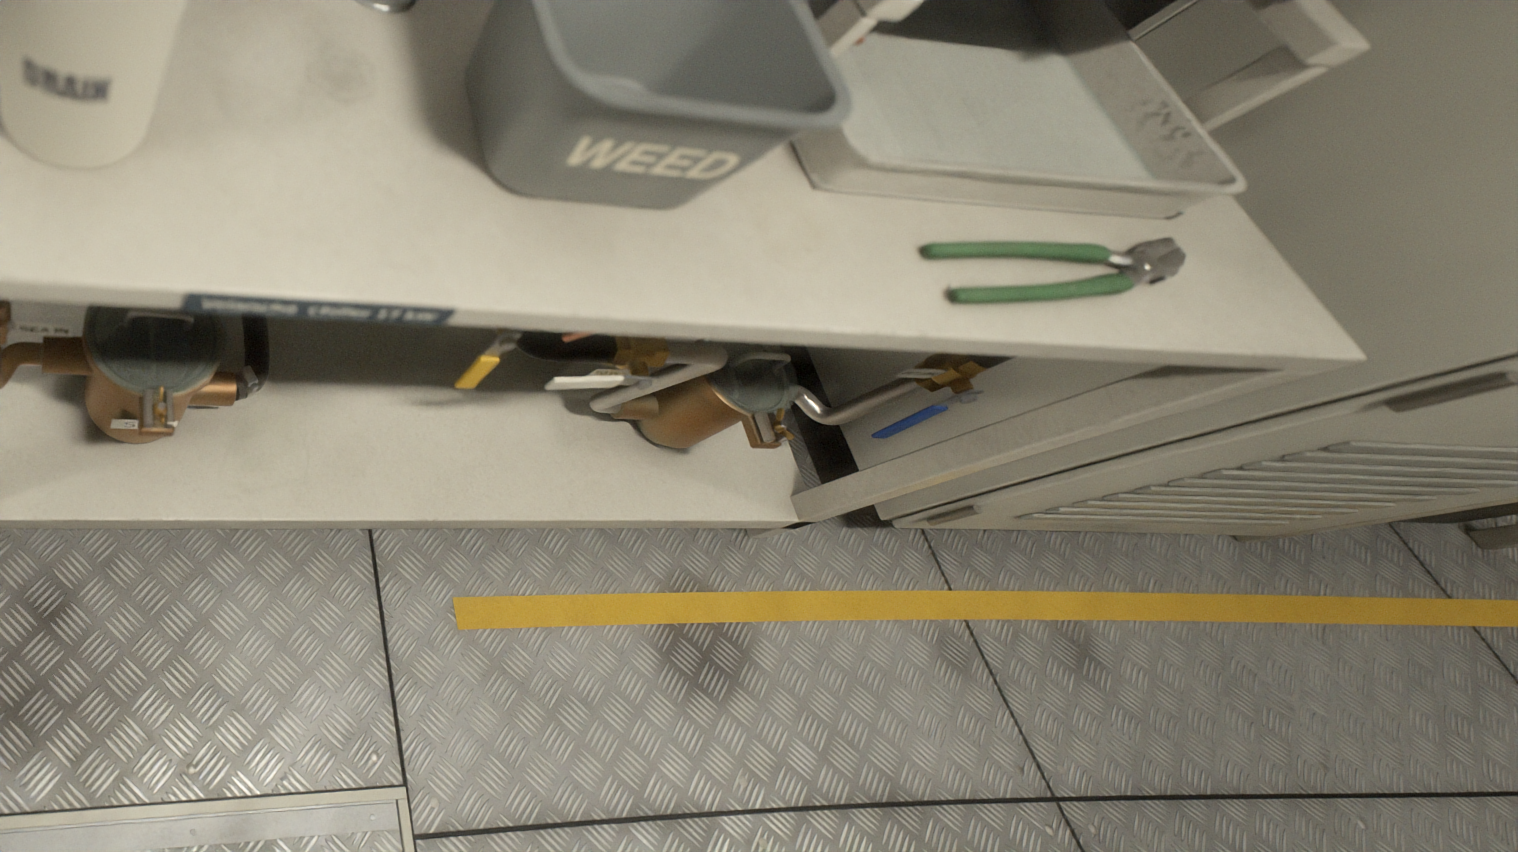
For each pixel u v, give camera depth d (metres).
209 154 0.565
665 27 0.652
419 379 1.117
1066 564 1.332
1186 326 0.704
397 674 1.025
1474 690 1.384
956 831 1.094
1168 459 0.932
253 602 1.026
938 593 1.254
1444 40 0.783
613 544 1.173
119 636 0.974
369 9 0.669
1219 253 0.758
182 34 0.610
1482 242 0.758
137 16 0.425
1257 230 0.784
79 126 0.494
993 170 0.672
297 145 0.586
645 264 0.608
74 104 0.477
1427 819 1.258
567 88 0.510
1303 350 0.718
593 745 1.038
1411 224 0.789
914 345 0.652
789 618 1.180
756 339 0.625
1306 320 0.737
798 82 0.571
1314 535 1.469
